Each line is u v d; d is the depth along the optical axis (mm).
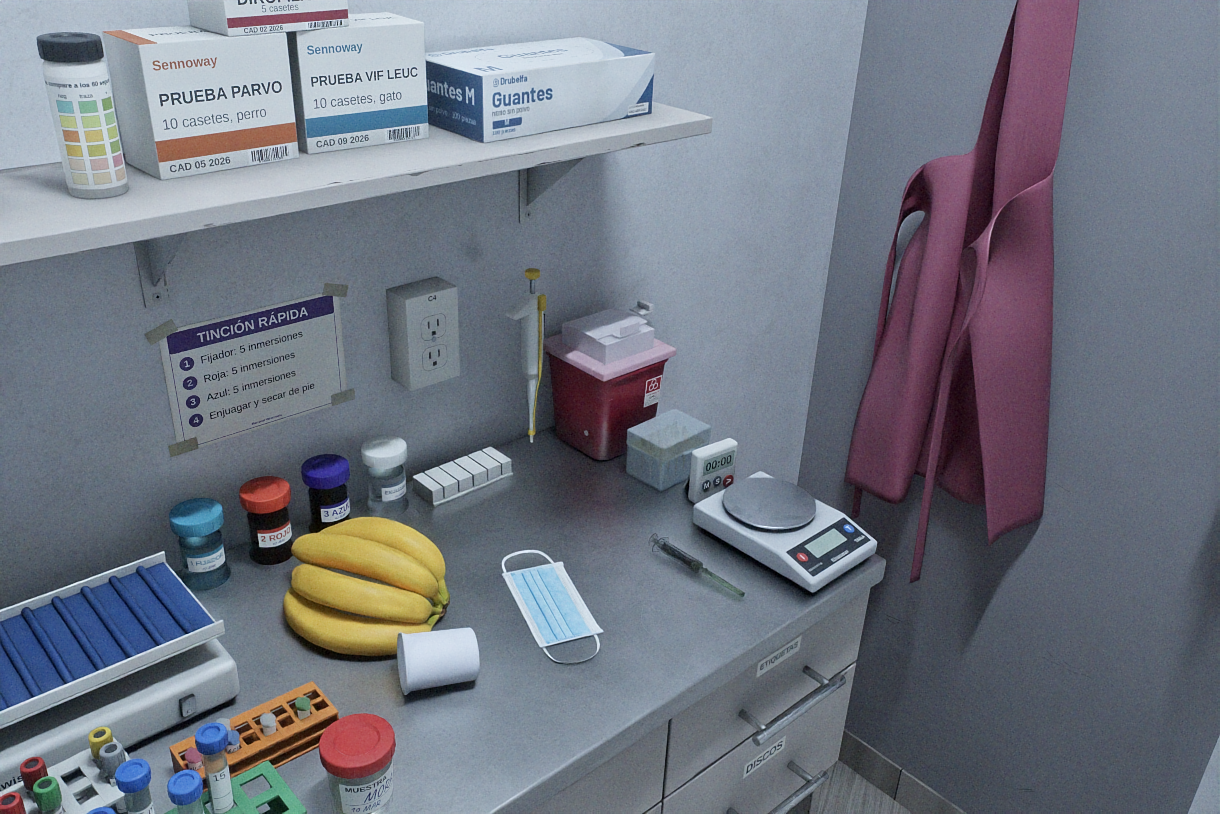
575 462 1411
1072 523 1639
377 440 1259
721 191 1571
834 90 1662
